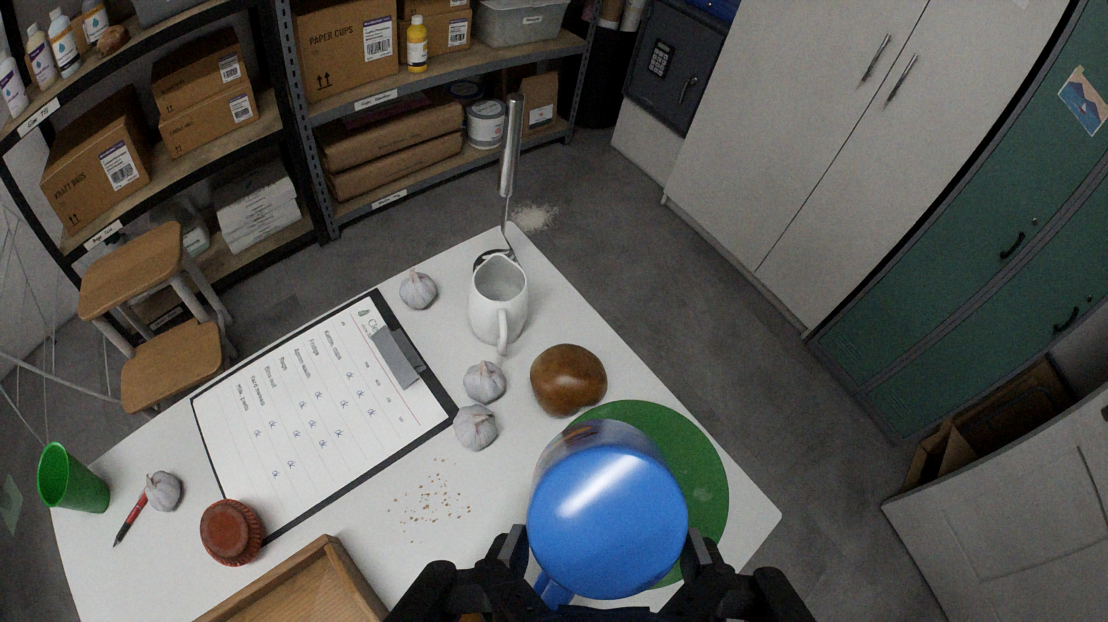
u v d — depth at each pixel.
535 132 1.909
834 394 1.549
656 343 1.525
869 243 1.243
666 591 0.436
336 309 0.551
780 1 1.060
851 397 1.557
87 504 0.266
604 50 1.828
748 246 1.657
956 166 0.898
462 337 0.571
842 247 1.333
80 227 0.695
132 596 0.263
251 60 1.114
